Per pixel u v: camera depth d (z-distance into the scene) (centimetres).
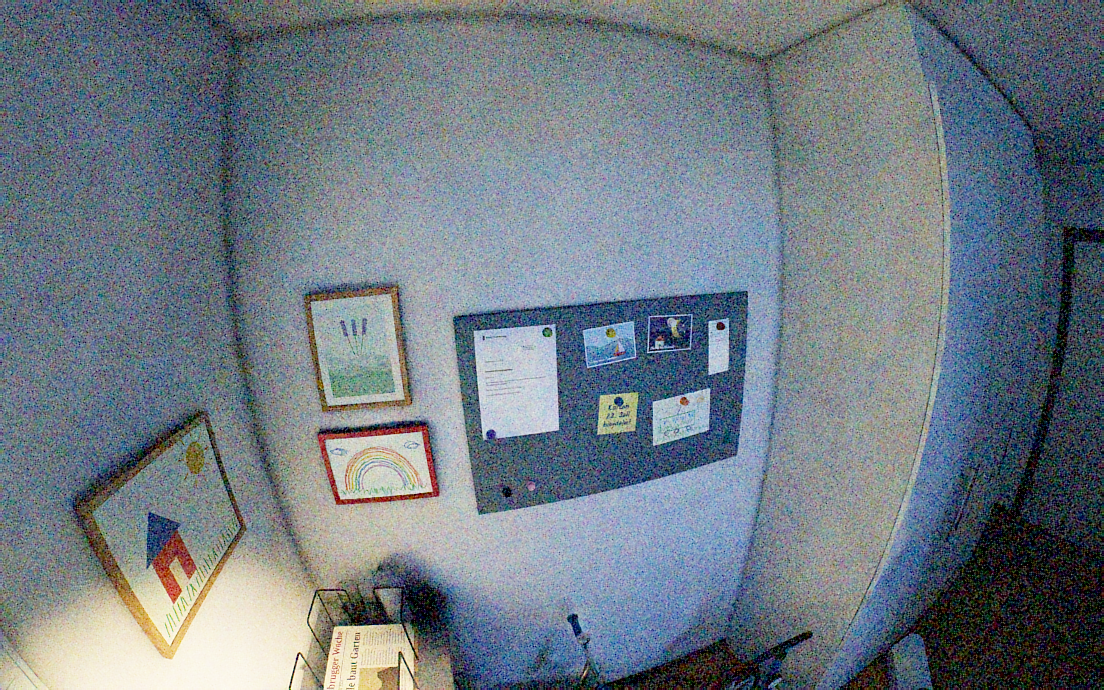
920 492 77.0
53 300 27.6
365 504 99.4
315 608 93.6
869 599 81.7
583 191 102.1
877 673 103.8
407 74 86.2
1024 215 85.0
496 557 112.0
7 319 19.3
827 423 106.5
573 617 115.5
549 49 93.8
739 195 114.3
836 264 100.1
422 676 77.2
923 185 68.1
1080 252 110.0
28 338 22.8
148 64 41.6
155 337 51.8
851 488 95.2
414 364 97.8
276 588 75.9
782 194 117.6
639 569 127.3
